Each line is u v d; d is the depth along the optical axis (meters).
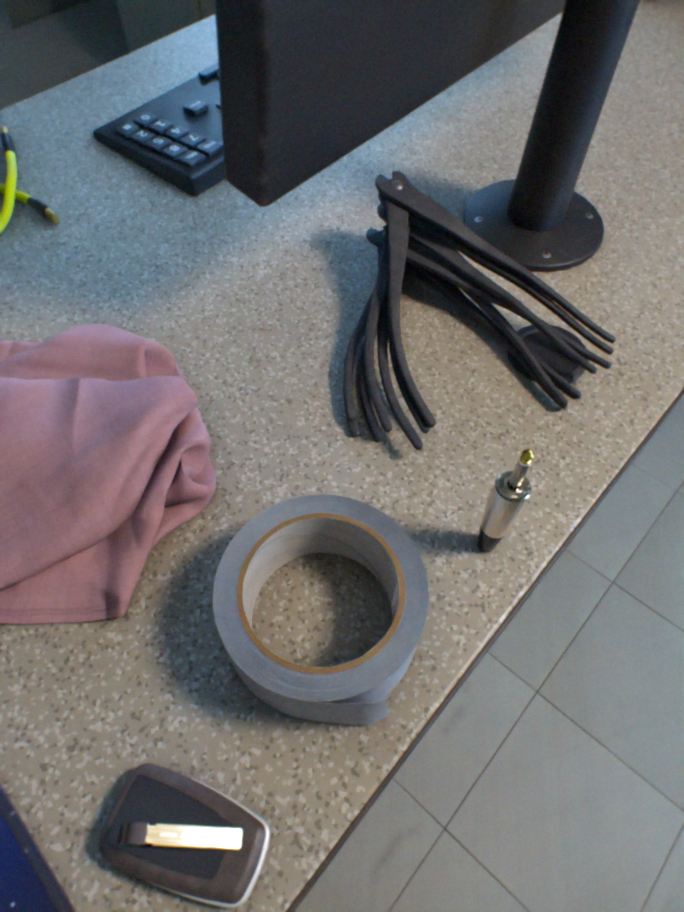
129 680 0.342
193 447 0.405
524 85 0.684
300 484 0.410
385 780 0.318
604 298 0.508
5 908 0.286
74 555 0.377
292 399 0.448
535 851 1.107
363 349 0.468
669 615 1.339
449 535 0.391
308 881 0.295
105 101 0.656
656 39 0.739
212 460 0.419
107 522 0.372
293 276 0.518
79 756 0.322
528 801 1.147
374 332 0.446
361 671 0.302
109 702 0.336
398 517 0.398
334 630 0.358
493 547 0.377
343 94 0.365
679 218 0.563
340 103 0.368
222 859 0.288
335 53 0.337
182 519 0.390
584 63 0.428
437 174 0.596
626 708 1.236
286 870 0.297
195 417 0.420
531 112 0.655
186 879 0.284
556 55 0.437
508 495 0.324
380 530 0.343
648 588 1.371
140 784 0.304
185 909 0.289
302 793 0.314
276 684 0.298
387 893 1.072
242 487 0.408
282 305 0.500
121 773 0.318
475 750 1.191
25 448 0.389
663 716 1.230
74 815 0.308
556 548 0.388
